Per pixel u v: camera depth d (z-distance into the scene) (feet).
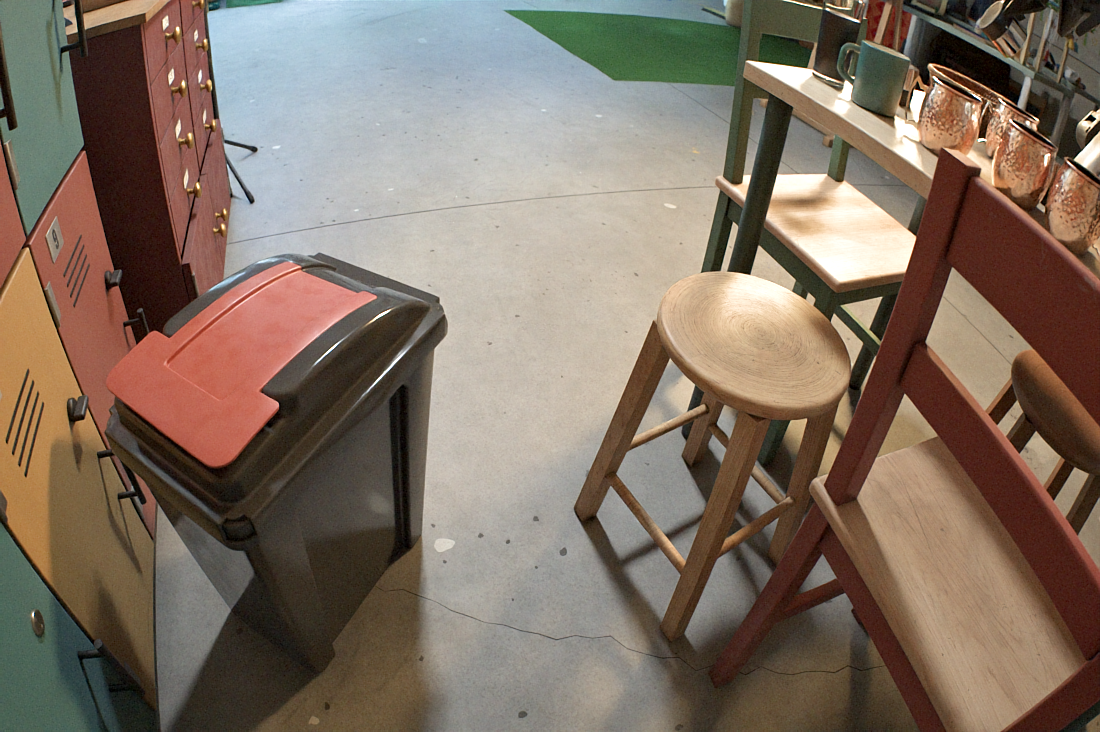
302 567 2.384
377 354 2.454
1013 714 1.392
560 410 4.478
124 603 2.359
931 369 1.520
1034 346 1.128
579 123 8.797
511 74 10.485
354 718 2.769
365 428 2.620
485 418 4.366
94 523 2.229
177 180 3.597
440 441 4.179
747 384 2.517
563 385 4.670
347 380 2.308
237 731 2.607
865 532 1.966
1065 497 4.057
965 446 1.418
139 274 3.456
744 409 2.476
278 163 7.252
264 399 1.980
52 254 2.107
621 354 4.984
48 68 1.989
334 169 7.146
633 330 5.226
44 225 2.033
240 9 15.959
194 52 4.314
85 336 2.467
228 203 5.820
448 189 6.871
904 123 2.554
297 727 2.685
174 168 3.508
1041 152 1.823
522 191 6.954
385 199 6.617
